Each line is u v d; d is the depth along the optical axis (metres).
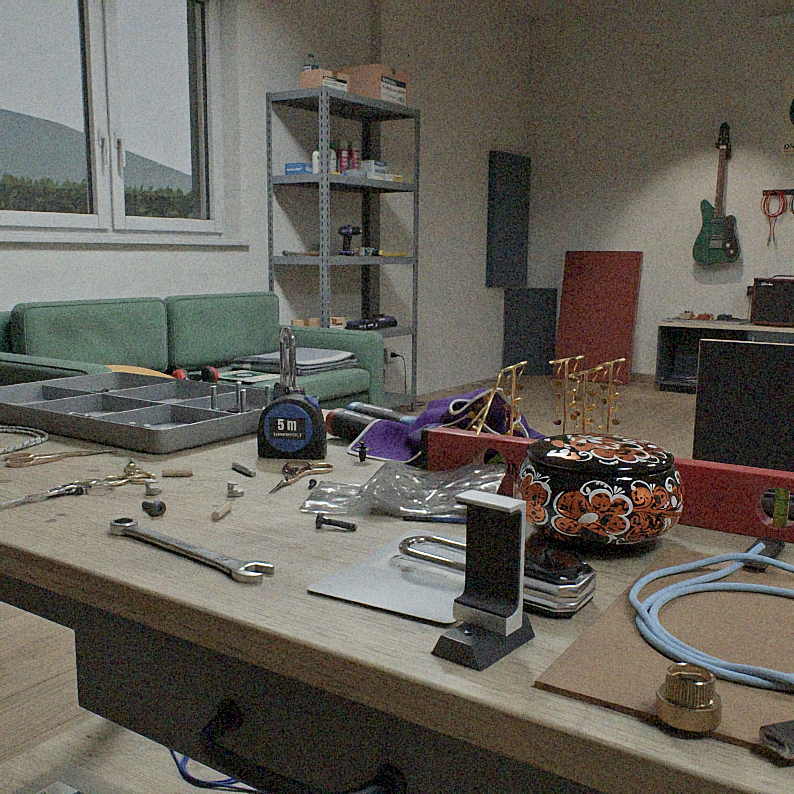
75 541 0.672
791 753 0.378
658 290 6.574
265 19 4.565
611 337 6.599
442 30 5.820
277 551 0.653
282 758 0.551
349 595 0.563
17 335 3.308
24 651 2.141
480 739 0.442
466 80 6.139
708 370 2.314
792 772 0.379
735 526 0.702
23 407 1.081
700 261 6.259
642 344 6.699
